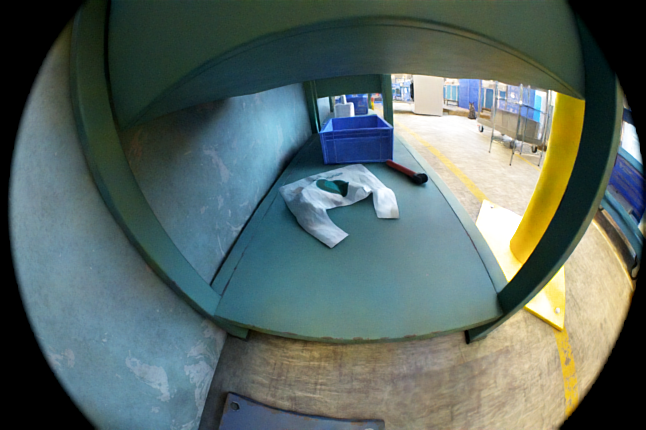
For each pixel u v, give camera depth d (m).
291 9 0.064
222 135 0.420
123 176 0.132
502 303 0.195
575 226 0.067
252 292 0.317
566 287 0.191
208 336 0.304
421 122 2.220
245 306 0.291
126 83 0.081
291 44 0.103
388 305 0.265
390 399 0.217
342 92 1.348
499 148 1.244
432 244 0.351
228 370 0.287
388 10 0.059
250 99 0.540
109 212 0.137
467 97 2.970
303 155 0.943
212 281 0.364
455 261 0.301
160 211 0.243
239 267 0.373
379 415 0.191
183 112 0.277
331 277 0.330
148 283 0.195
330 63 0.210
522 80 0.108
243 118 0.512
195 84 0.123
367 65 0.248
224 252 0.425
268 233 0.460
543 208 0.263
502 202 0.628
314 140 1.187
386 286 0.295
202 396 0.201
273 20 0.069
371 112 2.178
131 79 0.080
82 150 0.077
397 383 0.244
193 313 0.283
